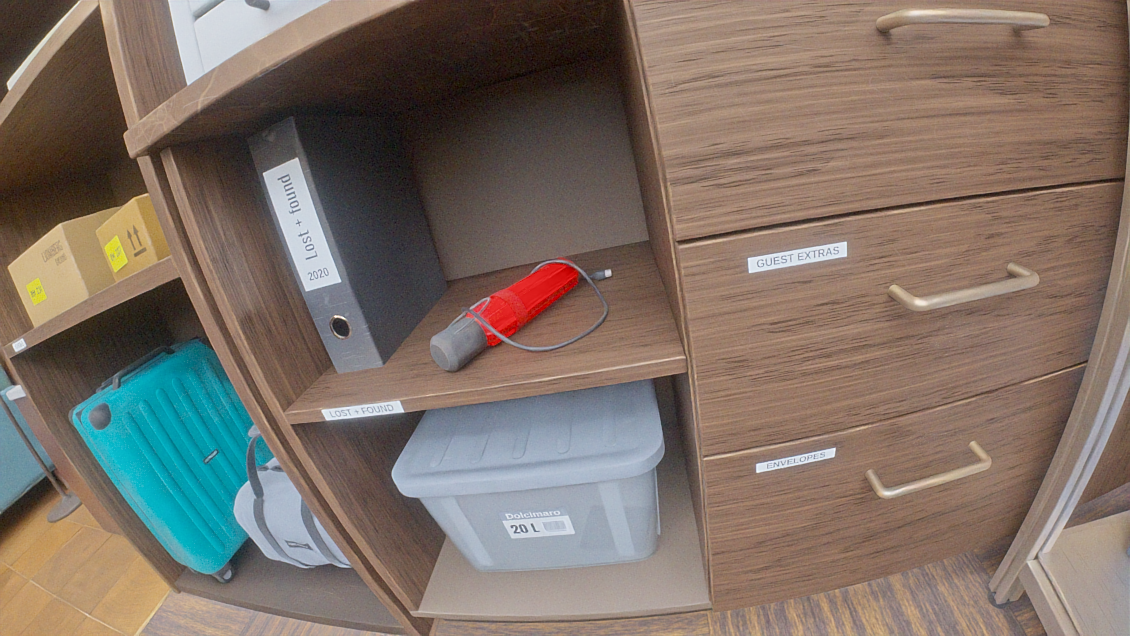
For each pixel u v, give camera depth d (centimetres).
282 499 75.0
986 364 34.8
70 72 34.6
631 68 35.5
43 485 145.2
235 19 29.7
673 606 56.2
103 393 67.7
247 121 39.7
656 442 54.6
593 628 66.2
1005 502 42.6
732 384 37.7
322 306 50.1
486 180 76.8
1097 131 24.1
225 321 42.0
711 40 26.7
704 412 39.1
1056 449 38.6
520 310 50.9
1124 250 25.2
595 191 76.3
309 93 39.5
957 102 25.9
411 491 57.1
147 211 45.4
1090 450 31.5
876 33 24.9
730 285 34.0
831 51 26.0
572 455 56.6
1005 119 25.7
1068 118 24.4
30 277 52.6
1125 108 22.5
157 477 68.9
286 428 47.7
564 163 74.7
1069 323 31.9
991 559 52.7
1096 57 21.5
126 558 93.5
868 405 37.6
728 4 25.6
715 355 36.6
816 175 29.8
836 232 31.4
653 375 40.3
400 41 33.9
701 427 39.8
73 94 39.7
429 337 58.5
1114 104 22.7
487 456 60.1
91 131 54.3
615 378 40.7
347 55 32.6
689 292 34.5
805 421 38.8
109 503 70.2
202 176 38.5
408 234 66.4
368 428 63.0
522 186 76.8
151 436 69.5
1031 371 34.6
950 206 29.4
